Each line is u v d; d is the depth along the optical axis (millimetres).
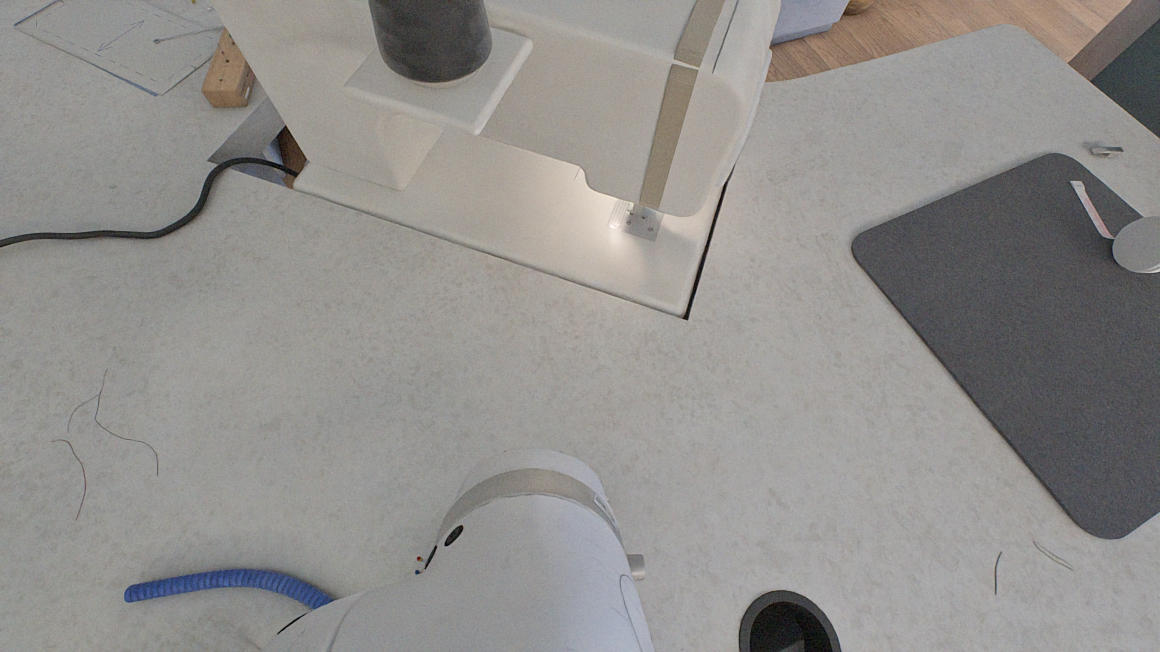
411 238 466
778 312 449
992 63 619
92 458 368
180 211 468
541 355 420
